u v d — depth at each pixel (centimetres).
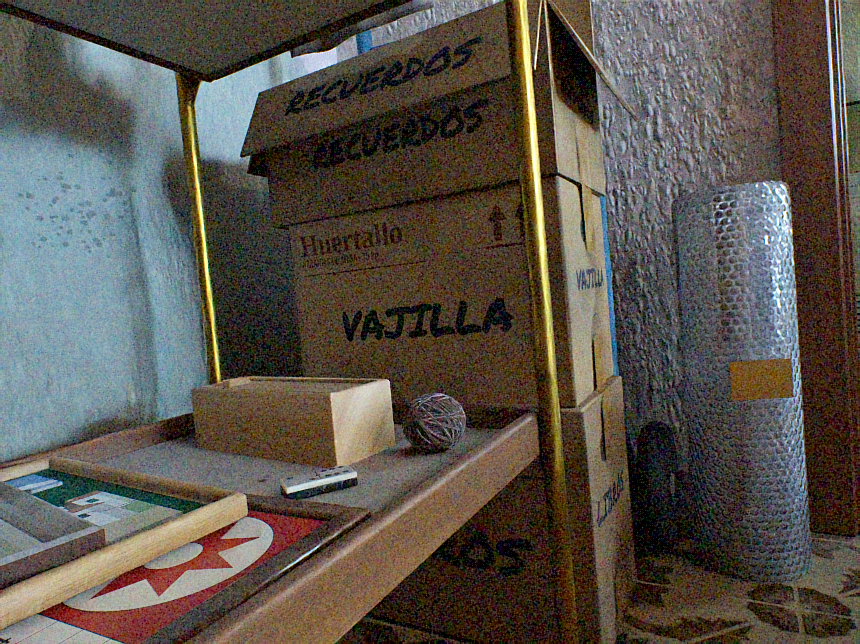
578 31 69.0
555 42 53.7
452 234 59.0
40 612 23.0
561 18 51.3
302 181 67.8
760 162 80.9
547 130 52.2
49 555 23.2
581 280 57.4
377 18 59.4
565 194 54.7
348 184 64.4
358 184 63.7
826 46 74.9
